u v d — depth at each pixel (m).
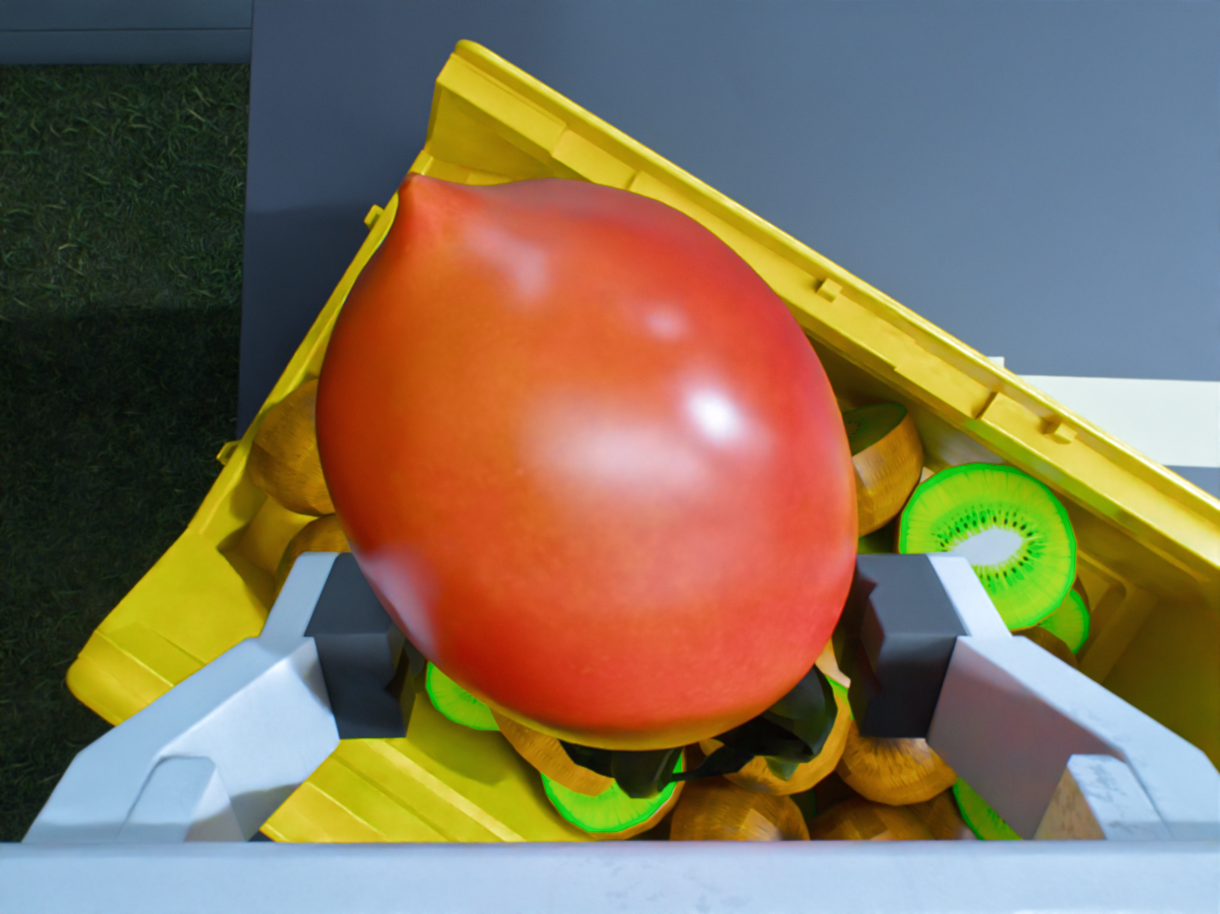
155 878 0.061
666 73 0.394
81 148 1.266
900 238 0.384
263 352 0.411
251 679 0.088
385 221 0.313
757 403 0.072
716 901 0.060
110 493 1.260
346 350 0.075
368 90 0.407
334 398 0.075
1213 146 0.372
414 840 0.238
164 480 1.253
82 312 1.265
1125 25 0.376
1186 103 0.374
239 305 1.242
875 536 0.298
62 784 0.076
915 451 0.273
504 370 0.067
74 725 1.265
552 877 0.062
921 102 0.384
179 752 0.081
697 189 0.212
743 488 0.072
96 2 1.079
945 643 0.096
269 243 0.411
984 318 0.381
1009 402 0.217
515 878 0.062
